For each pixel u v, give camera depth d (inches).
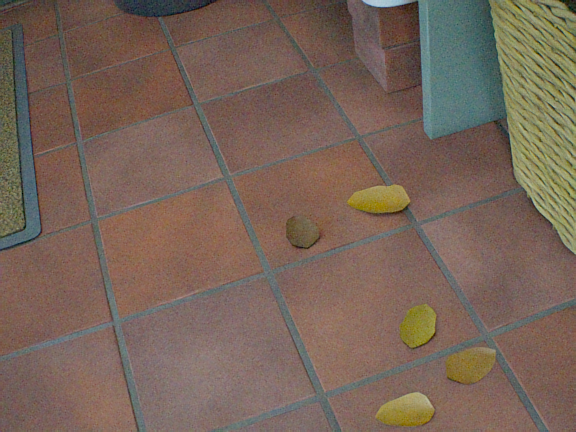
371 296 28.39
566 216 27.04
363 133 34.90
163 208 33.21
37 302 30.40
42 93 41.21
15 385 27.63
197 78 39.80
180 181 34.28
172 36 43.28
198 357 27.53
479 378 25.15
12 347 28.93
